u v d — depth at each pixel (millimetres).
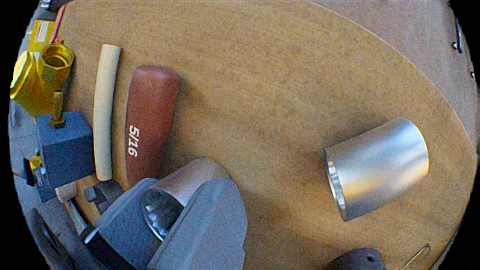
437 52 559
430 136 62
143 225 66
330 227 88
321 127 84
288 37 82
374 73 71
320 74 80
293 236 96
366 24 739
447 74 544
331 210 87
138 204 68
